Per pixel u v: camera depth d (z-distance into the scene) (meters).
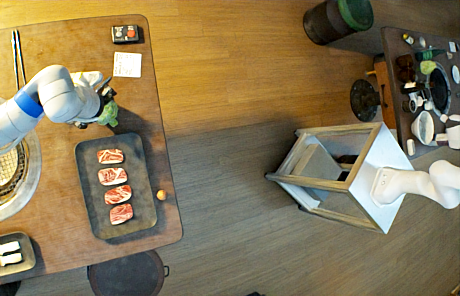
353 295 2.363
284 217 2.023
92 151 0.851
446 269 3.225
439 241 3.073
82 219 0.837
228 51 1.848
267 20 1.980
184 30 1.723
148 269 1.182
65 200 0.816
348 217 1.639
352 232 2.329
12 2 1.284
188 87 1.735
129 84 0.905
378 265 2.508
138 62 0.916
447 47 1.842
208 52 1.790
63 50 0.813
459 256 3.412
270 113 1.977
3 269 0.711
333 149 2.227
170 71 1.687
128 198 0.897
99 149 0.860
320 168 1.843
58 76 0.455
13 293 1.141
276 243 1.995
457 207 3.293
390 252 2.588
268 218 1.966
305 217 2.104
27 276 0.752
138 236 0.912
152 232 0.932
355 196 1.283
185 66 1.727
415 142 1.577
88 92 0.576
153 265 1.194
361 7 1.779
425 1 3.028
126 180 0.895
